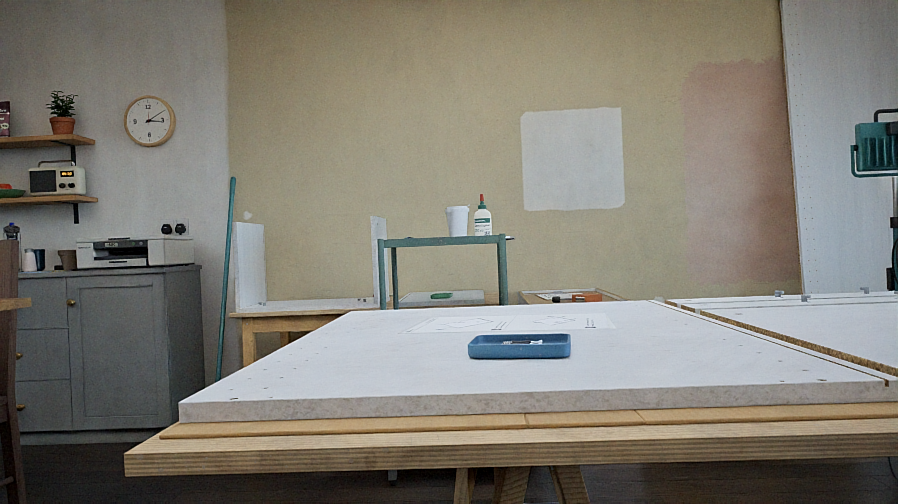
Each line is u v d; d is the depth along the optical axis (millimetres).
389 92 3508
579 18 3457
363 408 580
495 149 3485
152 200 3574
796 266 3420
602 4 3451
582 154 3464
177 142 3564
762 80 3418
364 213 3521
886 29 3334
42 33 3592
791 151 3332
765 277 3428
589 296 2782
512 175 3482
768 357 682
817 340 774
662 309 1173
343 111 3520
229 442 536
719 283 3439
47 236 3603
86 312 3166
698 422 532
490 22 3479
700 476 2420
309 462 512
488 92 3484
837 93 3323
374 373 685
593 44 3456
